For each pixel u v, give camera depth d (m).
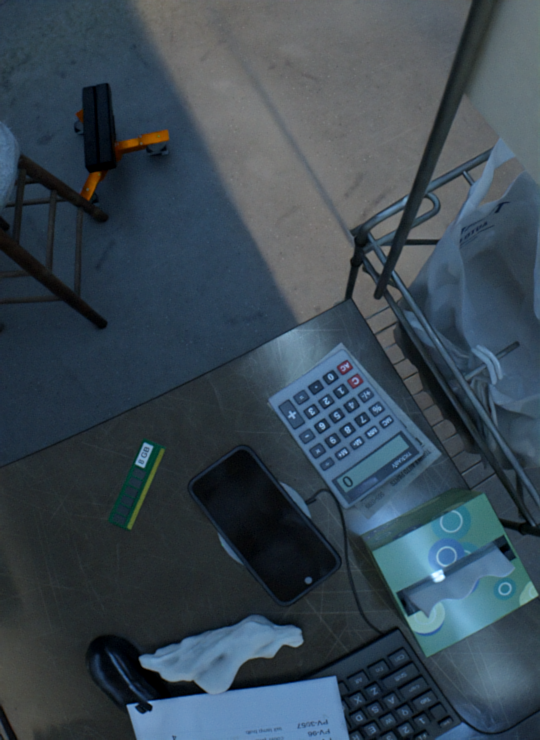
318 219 1.814
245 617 0.509
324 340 0.662
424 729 0.420
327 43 2.158
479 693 0.450
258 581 0.515
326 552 0.529
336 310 0.679
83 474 0.588
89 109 1.757
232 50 2.156
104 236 1.806
